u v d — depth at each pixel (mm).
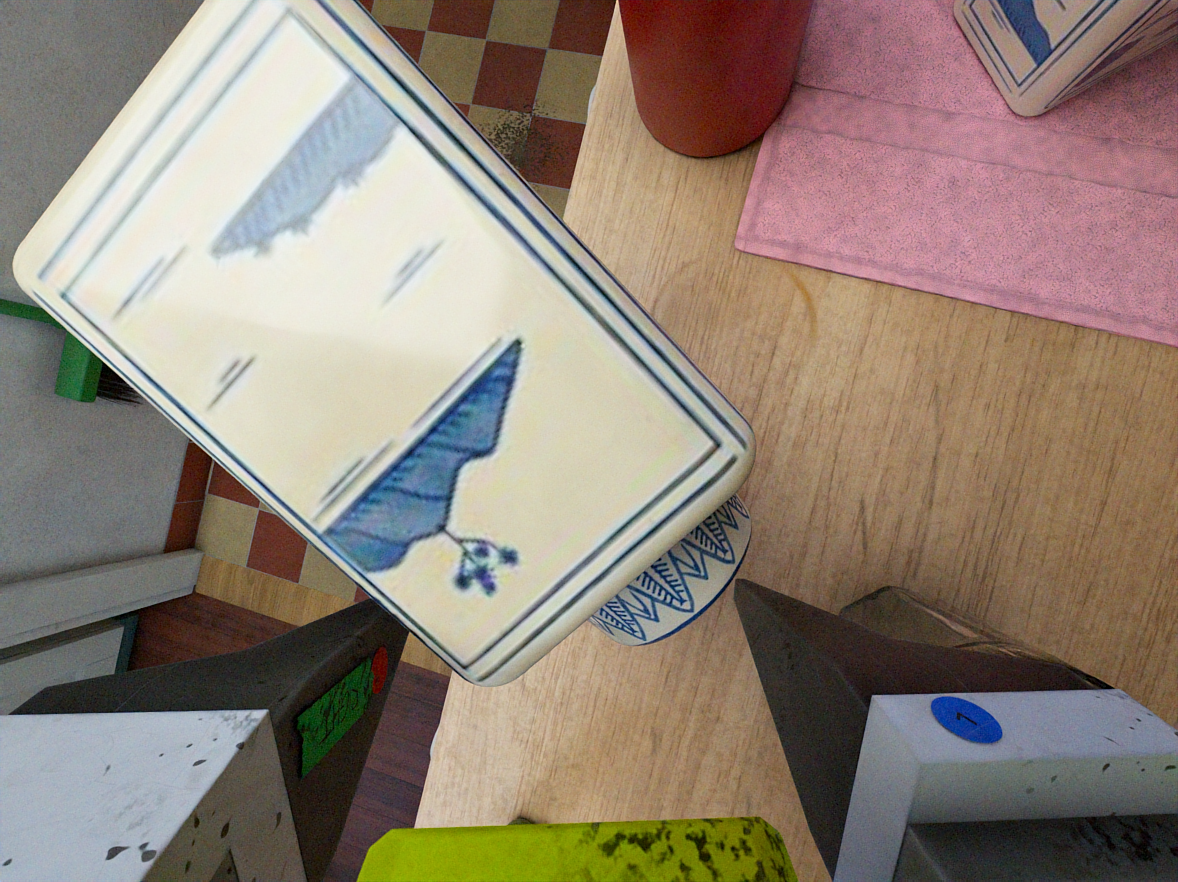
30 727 65
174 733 64
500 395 86
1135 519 231
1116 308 230
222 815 59
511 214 81
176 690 75
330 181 78
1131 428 231
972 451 241
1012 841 63
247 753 64
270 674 79
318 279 82
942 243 239
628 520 92
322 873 82
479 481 90
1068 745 64
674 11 174
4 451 872
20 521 919
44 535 961
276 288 82
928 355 243
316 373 85
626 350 85
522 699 272
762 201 251
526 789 271
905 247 242
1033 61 212
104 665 1184
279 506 92
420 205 79
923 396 244
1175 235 226
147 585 1148
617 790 265
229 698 73
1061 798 64
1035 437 237
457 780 277
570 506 91
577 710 267
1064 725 67
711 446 89
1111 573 233
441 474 89
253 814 65
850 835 78
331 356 84
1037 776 63
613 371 85
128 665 1305
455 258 81
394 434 88
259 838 66
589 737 267
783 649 103
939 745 64
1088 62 198
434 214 79
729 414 93
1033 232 234
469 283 82
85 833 52
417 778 1196
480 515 91
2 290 819
